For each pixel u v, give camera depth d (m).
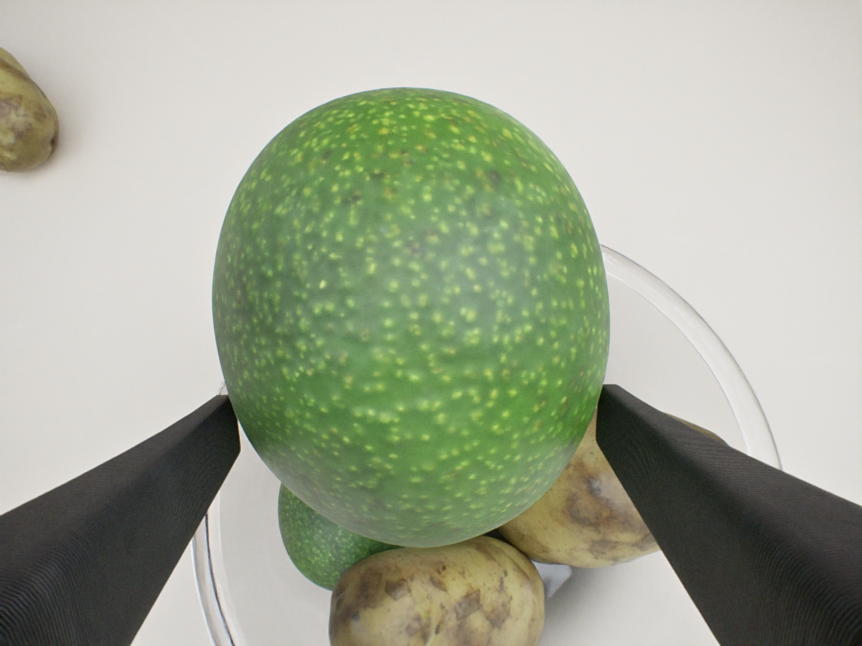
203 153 0.324
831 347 0.283
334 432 0.067
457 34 0.351
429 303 0.061
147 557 0.066
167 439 0.077
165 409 0.276
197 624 0.245
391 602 0.157
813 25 0.350
